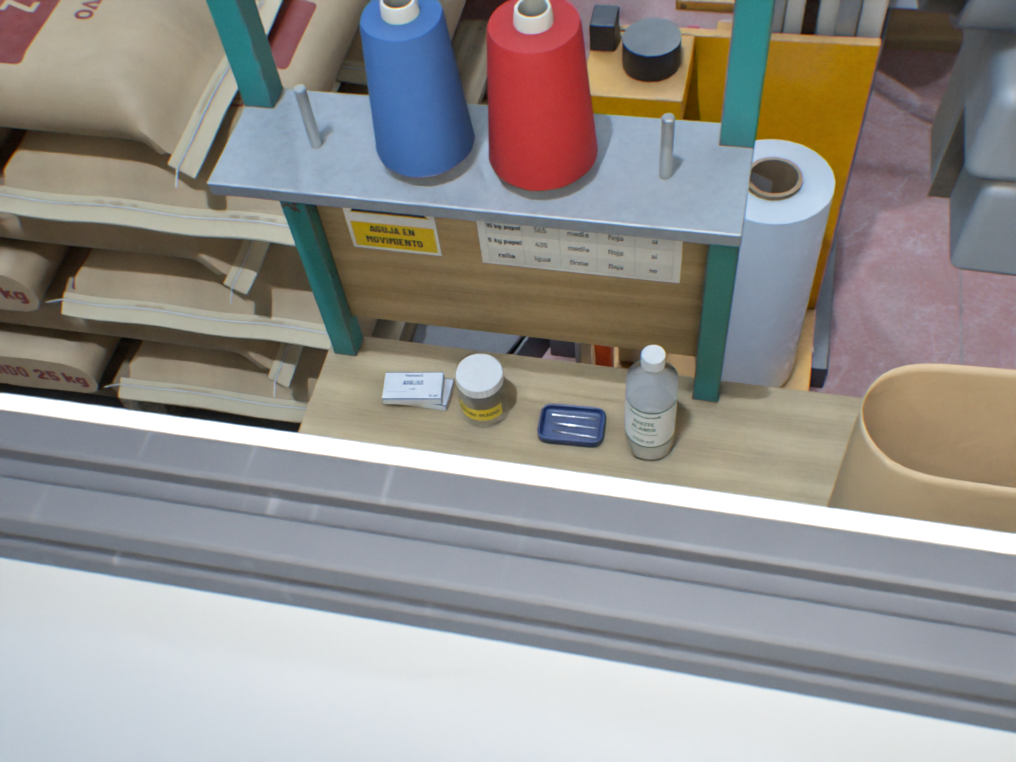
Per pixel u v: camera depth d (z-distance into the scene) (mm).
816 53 1717
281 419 2063
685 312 1166
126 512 353
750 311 1864
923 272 2422
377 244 1182
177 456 364
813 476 1197
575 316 1213
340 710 617
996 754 455
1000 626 316
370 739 656
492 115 879
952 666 301
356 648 521
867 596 324
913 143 2644
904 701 325
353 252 1204
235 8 932
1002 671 300
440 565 332
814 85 1767
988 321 2332
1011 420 699
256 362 1940
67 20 1564
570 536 338
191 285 1856
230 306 1855
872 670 312
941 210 2517
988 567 317
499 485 346
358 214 1147
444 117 893
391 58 841
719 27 1863
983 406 694
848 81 1748
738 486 1198
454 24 2405
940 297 2379
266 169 976
